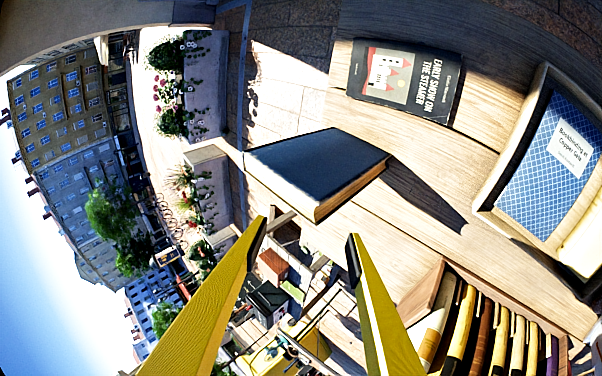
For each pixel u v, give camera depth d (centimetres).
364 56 28.4
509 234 20.2
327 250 54.6
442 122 25.1
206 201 239.6
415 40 23.2
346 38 29.8
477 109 21.6
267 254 108.9
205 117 187.6
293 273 108.0
